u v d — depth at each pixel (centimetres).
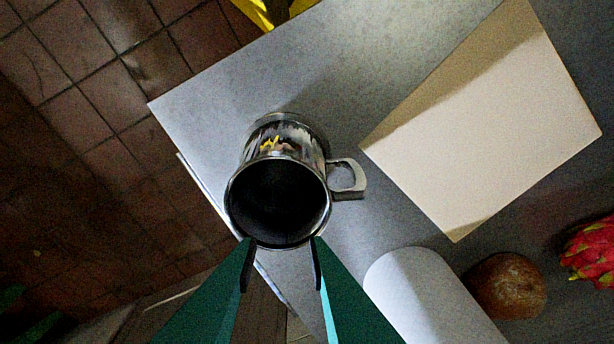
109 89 99.2
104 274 134.9
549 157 32.1
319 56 26.8
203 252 131.6
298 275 38.5
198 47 94.5
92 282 136.7
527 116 29.8
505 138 30.8
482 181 33.0
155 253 130.8
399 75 27.8
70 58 94.6
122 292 140.4
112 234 125.3
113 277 135.9
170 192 117.4
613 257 31.3
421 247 37.0
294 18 25.3
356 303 7.4
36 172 111.4
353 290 8.0
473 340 23.9
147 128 105.6
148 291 140.8
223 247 130.8
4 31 90.6
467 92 28.5
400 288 31.5
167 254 131.2
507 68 27.7
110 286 138.1
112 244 127.6
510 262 35.7
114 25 90.9
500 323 44.6
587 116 30.1
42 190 114.7
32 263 130.3
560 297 42.5
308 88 28.0
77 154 108.8
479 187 33.3
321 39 26.1
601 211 35.9
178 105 28.2
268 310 88.7
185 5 89.3
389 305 31.1
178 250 130.5
